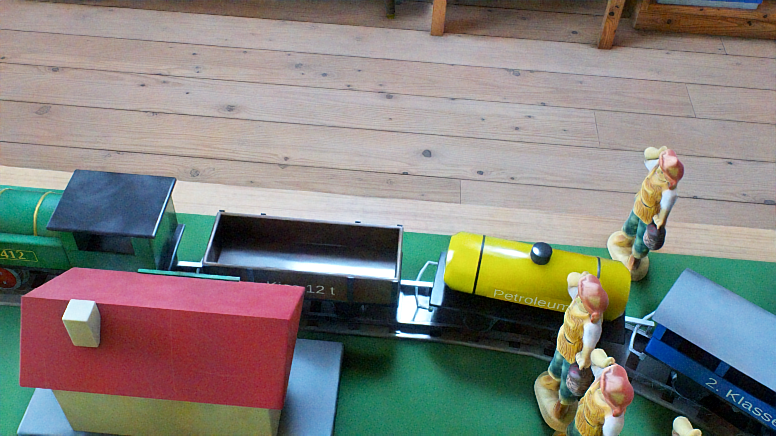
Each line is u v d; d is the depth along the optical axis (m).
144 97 1.867
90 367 0.434
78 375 0.434
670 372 0.546
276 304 0.452
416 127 1.833
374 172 1.723
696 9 2.071
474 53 2.050
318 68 1.976
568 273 0.507
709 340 0.477
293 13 2.145
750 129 1.882
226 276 0.494
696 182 1.745
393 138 1.804
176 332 0.430
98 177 0.528
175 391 0.434
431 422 0.518
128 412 0.466
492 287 0.514
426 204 0.659
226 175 1.696
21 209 0.516
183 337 0.430
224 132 1.793
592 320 0.450
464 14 2.178
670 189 0.539
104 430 0.486
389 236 0.553
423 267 0.571
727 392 0.488
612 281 0.504
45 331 0.432
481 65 2.015
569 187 1.716
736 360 0.470
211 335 0.429
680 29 2.153
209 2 2.165
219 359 0.431
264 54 2.007
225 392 0.433
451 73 1.985
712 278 0.614
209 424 0.470
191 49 2.009
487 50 2.062
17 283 0.556
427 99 1.908
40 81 1.892
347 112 1.861
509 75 1.990
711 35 2.159
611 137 1.839
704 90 1.982
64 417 0.496
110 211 0.507
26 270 0.556
